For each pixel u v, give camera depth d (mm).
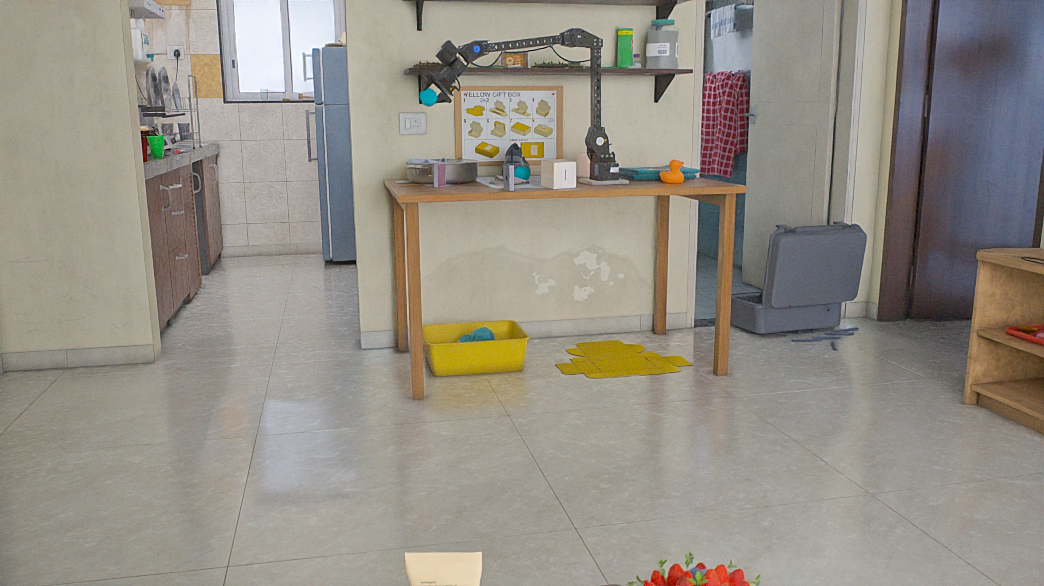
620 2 3629
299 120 6139
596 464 2532
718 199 3295
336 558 2005
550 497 2317
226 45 6032
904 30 3906
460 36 3599
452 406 3039
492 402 3078
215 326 4199
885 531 2109
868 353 3652
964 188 4081
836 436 2729
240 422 2893
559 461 2555
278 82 6203
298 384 3295
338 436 2764
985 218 4124
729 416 2918
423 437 2751
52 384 3308
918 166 4073
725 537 2091
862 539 2071
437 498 2316
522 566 1966
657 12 3756
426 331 3624
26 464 2548
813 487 2362
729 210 3224
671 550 2031
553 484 2398
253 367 3518
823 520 2171
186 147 5445
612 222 3915
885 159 4097
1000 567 1933
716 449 2635
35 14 3240
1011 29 3939
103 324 3529
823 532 2109
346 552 2033
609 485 2389
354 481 2426
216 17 5880
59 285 3461
